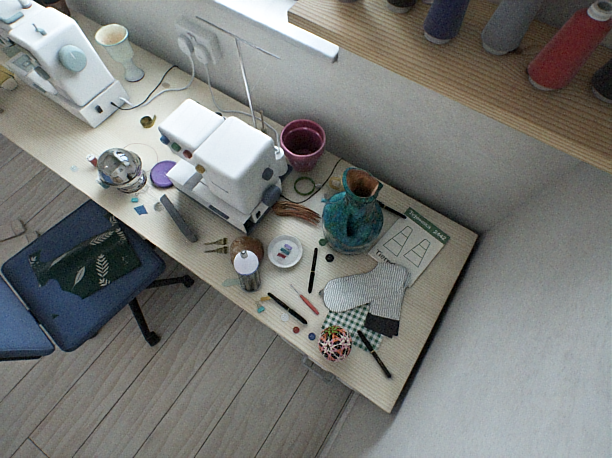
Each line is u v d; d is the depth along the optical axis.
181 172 0.947
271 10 0.870
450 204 1.014
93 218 1.276
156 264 1.220
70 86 0.981
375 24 0.511
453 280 0.933
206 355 1.518
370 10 0.525
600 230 0.470
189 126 0.781
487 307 0.680
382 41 0.496
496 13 0.453
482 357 0.576
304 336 0.865
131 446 1.370
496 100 0.452
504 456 0.388
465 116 0.740
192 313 1.593
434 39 0.492
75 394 1.444
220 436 1.391
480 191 0.897
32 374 1.473
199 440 1.384
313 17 0.515
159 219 0.993
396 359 0.846
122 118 1.146
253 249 0.902
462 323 0.758
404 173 1.024
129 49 1.119
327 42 0.824
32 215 1.787
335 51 0.812
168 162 1.058
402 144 0.928
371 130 0.956
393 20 0.516
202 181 0.935
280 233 0.982
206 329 1.564
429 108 0.779
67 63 0.914
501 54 0.488
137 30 1.277
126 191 1.023
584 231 0.507
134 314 1.490
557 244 0.561
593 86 0.449
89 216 1.280
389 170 1.056
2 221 1.770
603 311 0.375
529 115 0.442
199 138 0.768
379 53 0.486
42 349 1.023
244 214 0.897
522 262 0.649
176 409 1.428
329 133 1.085
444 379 0.671
